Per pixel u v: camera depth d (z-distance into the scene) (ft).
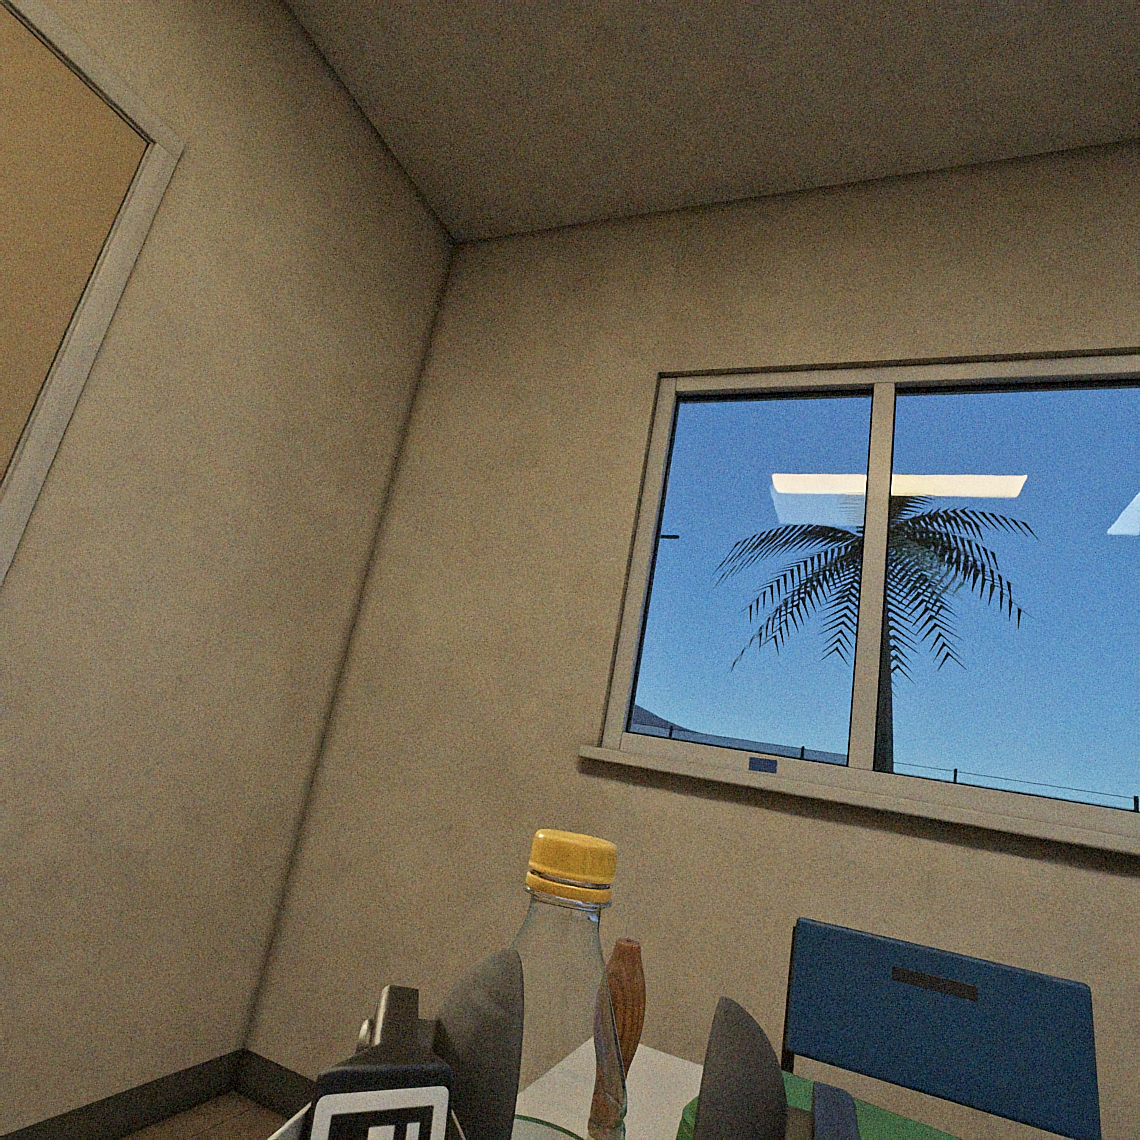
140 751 5.095
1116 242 5.503
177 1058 5.501
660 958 5.097
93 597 4.728
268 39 5.758
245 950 6.067
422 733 6.437
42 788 4.492
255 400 5.867
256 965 6.188
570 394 7.036
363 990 5.863
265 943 6.271
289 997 6.095
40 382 4.358
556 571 6.451
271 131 5.842
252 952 6.139
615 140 6.638
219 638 5.673
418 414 7.731
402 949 5.850
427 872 5.986
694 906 5.124
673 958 5.065
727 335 6.571
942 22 5.153
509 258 7.982
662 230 7.272
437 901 5.870
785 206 6.793
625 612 6.158
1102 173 5.722
